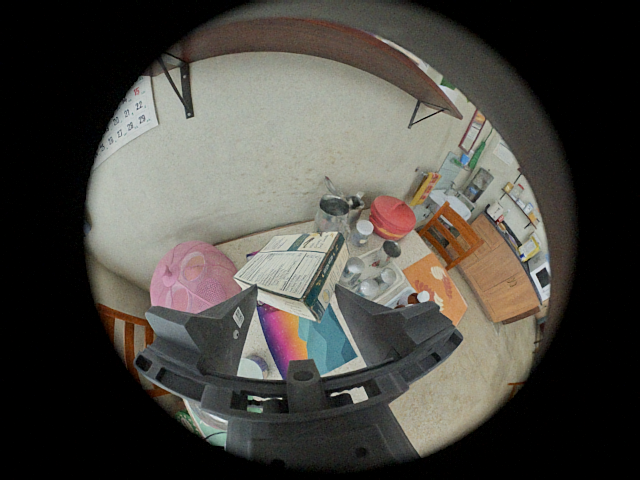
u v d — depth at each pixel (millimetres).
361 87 257
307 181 467
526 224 650
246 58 107
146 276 306
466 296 1201
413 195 814
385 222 526
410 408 419
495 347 635
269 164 355
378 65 158
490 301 951
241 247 458
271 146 316
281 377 221
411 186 802
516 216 777
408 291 436
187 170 227
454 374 571
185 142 176
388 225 523
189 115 137
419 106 349
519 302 551
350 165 489
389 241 465
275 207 490
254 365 223
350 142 408
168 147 152
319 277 101
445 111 284
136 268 242
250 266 138
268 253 151
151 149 119
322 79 215
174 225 297
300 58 152
